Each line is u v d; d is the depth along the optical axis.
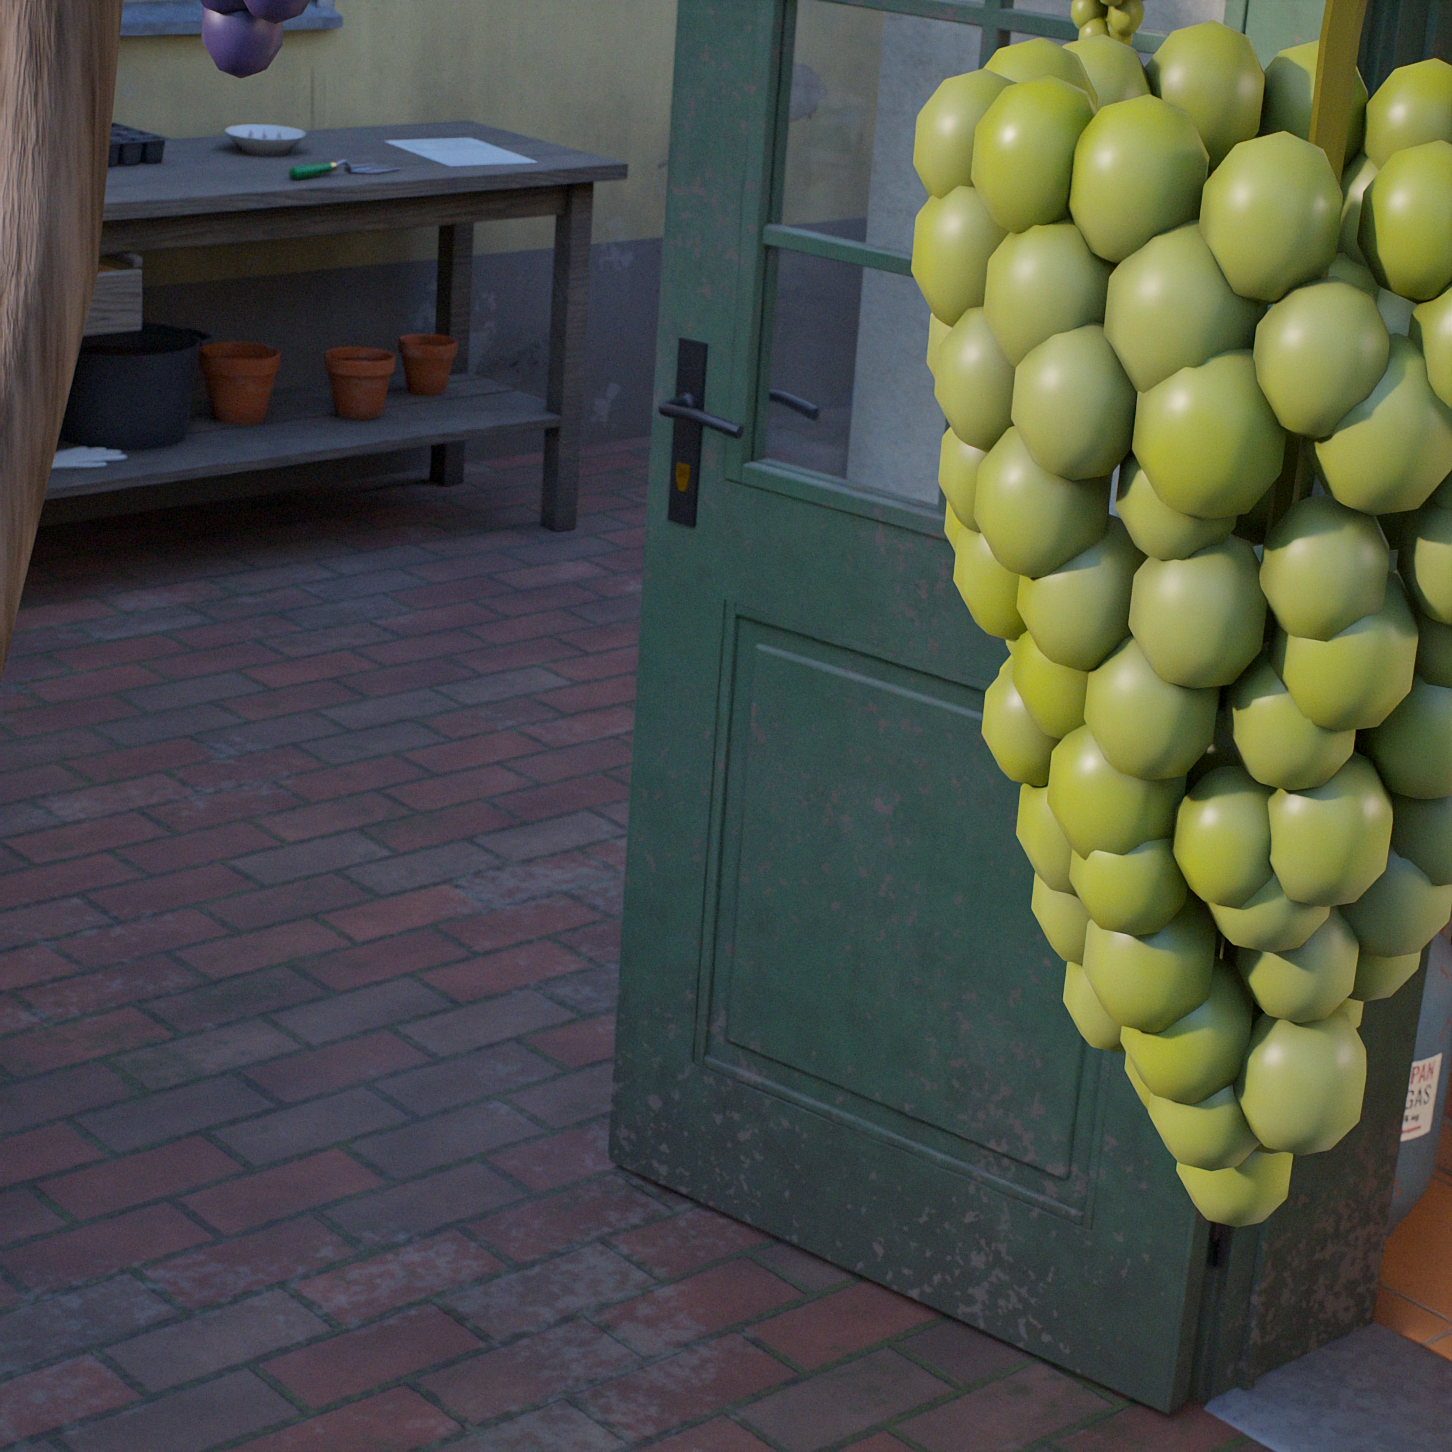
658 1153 4.042
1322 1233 3.707
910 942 3.702
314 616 6.221
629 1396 3.590
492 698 5.830
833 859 3.750
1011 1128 3.666
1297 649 0.361
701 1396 3.600
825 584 3.660
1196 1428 3.606
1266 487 0.353
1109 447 0.358
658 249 7.589
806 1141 3.873
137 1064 4.304
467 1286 3.799
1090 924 0.403
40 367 0.914
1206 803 0.379
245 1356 3.616
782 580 3.700
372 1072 4.329
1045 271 0.358
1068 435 0.357
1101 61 0.407
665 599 3.825
